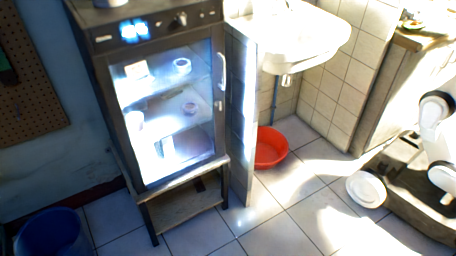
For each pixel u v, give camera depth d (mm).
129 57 833
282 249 1459
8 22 964
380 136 1767
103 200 1664
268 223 1560
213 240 1495
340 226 1543
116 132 960
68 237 1451
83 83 1239
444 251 1444
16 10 957
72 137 1361
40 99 1163
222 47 982
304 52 1221
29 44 1032
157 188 1236
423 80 1612
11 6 943
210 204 1528
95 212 1610
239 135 1354
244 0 1401
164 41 861
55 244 1426
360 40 1493
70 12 827
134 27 789
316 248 1461
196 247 1469
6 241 1327
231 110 1335
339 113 1801
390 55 1427
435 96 1279
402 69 1401
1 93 1076
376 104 1597
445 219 1377
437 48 1467
